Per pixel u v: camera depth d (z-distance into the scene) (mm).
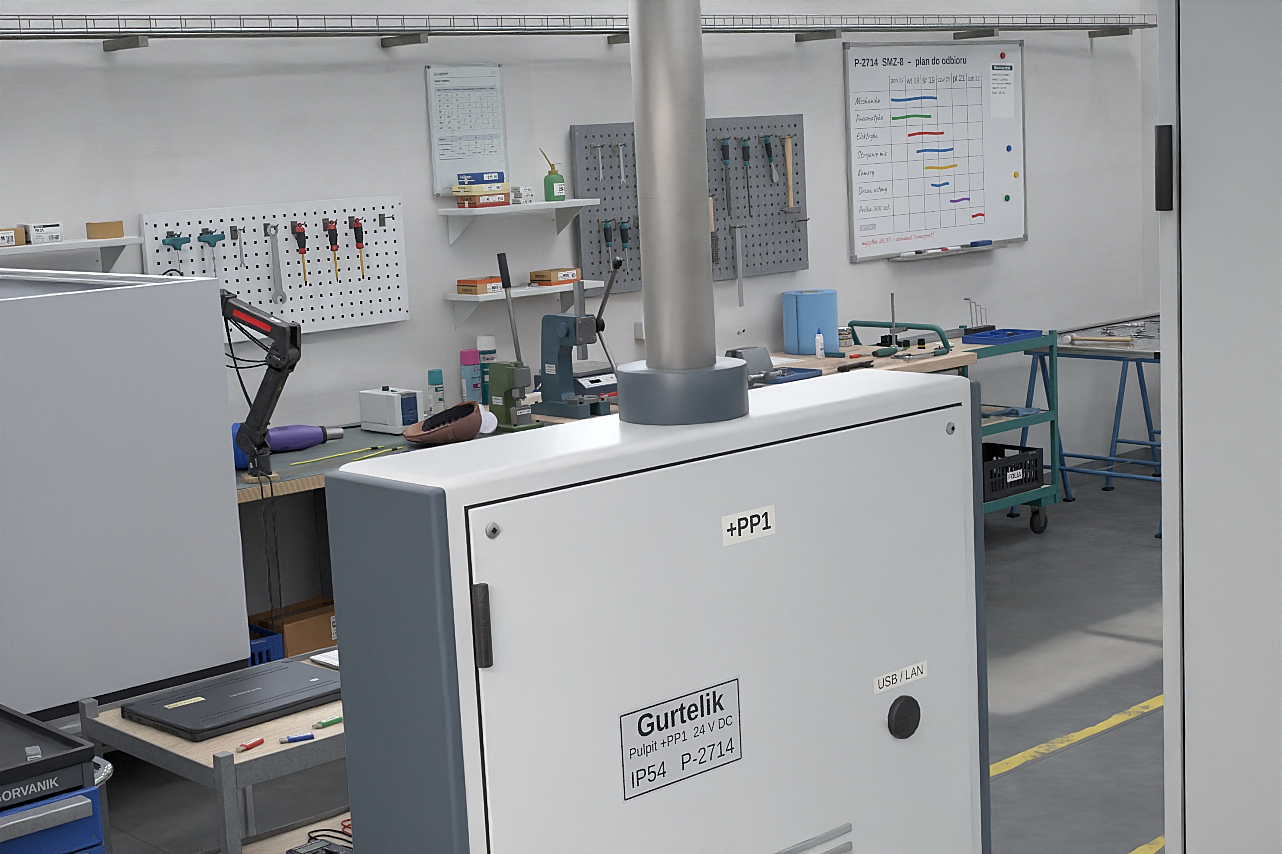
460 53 6657
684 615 1267
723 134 7469
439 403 6539
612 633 1225
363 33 6144
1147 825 4906
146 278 3748
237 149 6107
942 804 1468
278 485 5410
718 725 1296
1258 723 1476
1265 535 1449
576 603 1203
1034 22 8798
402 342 6593
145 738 3243
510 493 1164
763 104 7669
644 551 1238
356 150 6405
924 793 1452
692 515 1265
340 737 3177
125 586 3513
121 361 3472
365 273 6413
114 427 3473
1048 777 5293
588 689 1215
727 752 1304
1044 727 5719
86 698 3480
